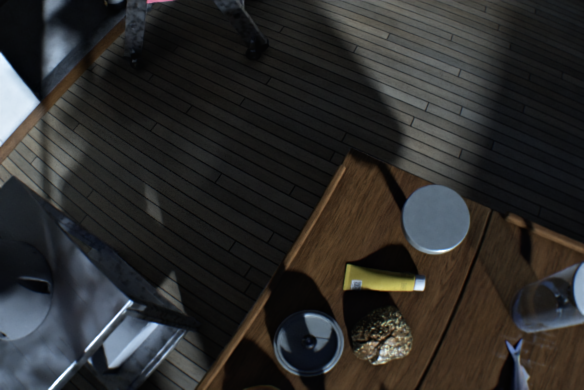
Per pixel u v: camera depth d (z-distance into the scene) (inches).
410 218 26.93
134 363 44.02
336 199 33.86
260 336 27.45
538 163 59.17
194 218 62.41
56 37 92.73
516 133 63.40
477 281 27.15
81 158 71.41
